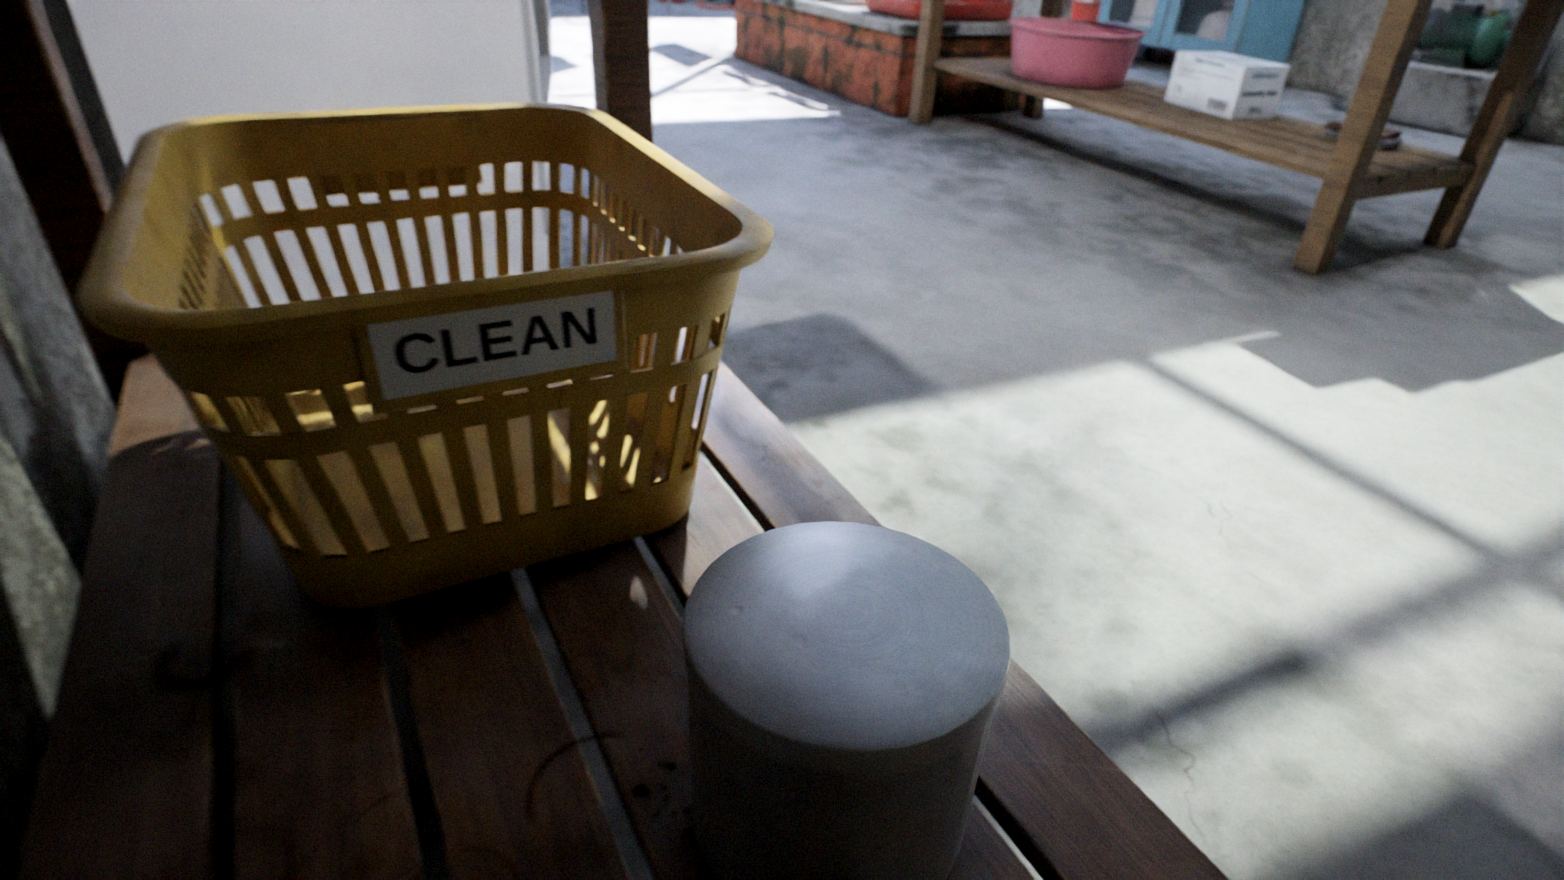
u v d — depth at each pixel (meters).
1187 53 2.341
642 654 0.571
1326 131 2.096
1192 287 1.742
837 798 0.362
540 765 0.493
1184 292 1.715
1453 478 1.168
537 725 0.517
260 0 1.112
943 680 0.376
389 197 0.839
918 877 0.413
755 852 0.399
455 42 1.239
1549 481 1.176
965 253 1.835
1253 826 0.692
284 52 1.150
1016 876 0.452
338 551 0.634
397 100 1.240
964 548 0.979
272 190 1.220
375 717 0.514
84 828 0.445
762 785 0.372
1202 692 0.813
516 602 0.606
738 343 1.399
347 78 1.198
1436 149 3.116
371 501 0.532
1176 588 0.940
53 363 0.921
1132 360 1.430
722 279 0.564
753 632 0.393
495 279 0.475
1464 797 0.727
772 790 0.370
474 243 0.892
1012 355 1.419
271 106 1.172
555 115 0.873
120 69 1.079
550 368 0.527
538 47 1.344
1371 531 1.051
